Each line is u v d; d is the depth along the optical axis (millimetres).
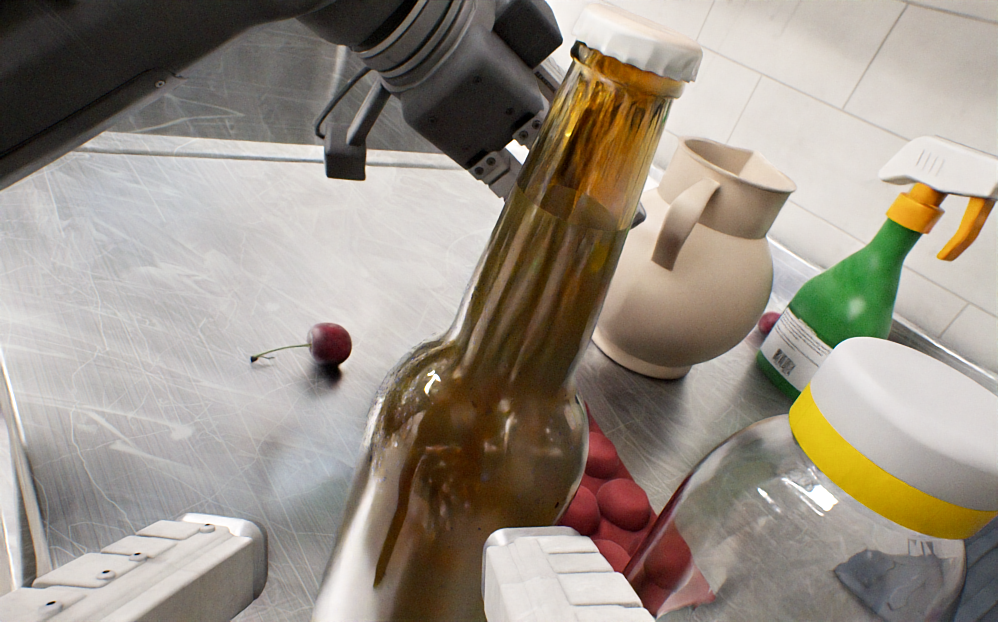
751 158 517
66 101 247
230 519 127
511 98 306
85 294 391
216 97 1116
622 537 360
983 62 584
